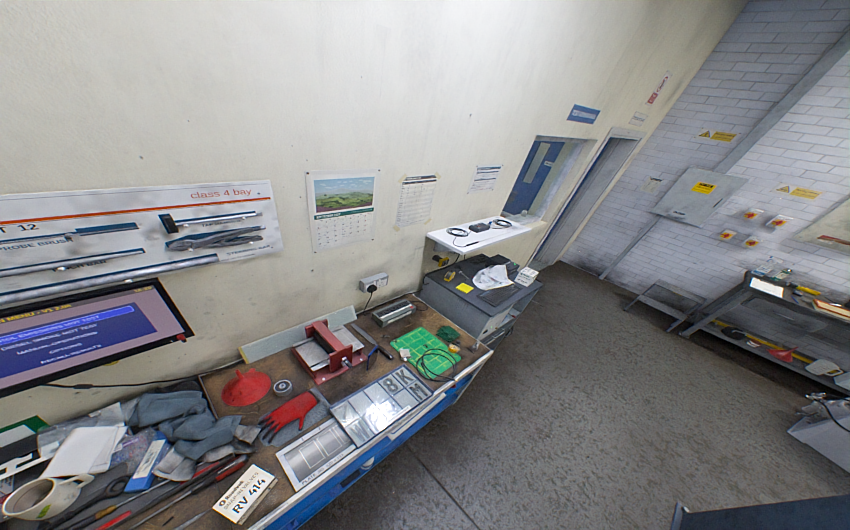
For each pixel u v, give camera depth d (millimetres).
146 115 573
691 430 2031
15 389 676
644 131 2722
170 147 628
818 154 2287
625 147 2868
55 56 465
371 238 1245
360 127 878
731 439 2014
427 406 1475
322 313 1379
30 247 584
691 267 3145
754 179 2574
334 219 1047
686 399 2268
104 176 592
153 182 649
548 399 2086
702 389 2384
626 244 3501
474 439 1760
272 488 856
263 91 668
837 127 2180
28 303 650
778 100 2317
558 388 2184
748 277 2653
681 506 1590
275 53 637
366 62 768
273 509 815
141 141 593
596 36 1318
